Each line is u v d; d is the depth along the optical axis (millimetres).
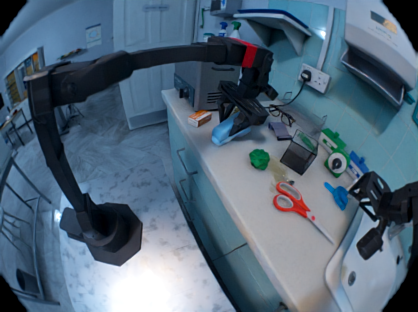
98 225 253
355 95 317
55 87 71
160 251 331
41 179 1047
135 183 479
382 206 100
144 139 1715
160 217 404
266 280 237
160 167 541
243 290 394
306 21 346
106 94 2819
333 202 272
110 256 283
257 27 514
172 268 301
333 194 287
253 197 283
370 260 162
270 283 223
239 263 365
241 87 286
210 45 154
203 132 424
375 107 245
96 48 2458
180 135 595
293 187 291
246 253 307
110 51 2751
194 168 528
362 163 317
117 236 284
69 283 172
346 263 223
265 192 293
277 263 186
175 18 1085
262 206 269
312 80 454
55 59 1846
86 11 1447
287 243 211
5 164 301
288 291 144
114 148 1566
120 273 262
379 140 259
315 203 272
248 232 234
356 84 294
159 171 528
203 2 915
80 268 228
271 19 359
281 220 246
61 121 1684
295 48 445
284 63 584
